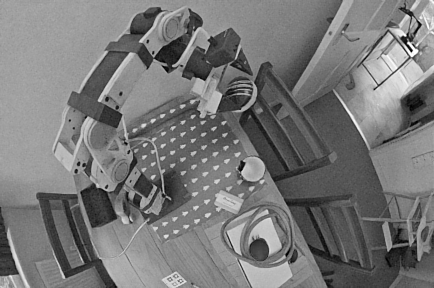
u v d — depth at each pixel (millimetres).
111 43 176
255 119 775
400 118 1467
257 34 562
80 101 146
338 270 952
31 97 232
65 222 976
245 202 543
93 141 148
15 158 285
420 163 633
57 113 354
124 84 174
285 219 517
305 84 892
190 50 285
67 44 224
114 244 479
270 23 526
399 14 890
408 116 1484
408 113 1503
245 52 641
